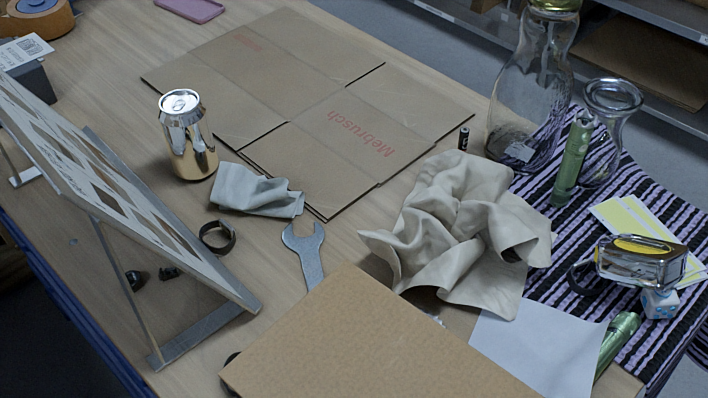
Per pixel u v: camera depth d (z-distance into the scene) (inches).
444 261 29.79
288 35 46.52
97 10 49.90
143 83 43.23
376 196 35.63
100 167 30.78
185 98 34.24
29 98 32.26
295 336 25.21
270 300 30.94
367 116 40.01
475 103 41.22
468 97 41.66
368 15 102.51
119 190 29.02
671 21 69.55
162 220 31.98
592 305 30.33
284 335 25.25
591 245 32.84
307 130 39.18
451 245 30.10
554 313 30.00
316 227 33.95
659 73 81.93
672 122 76.69
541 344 29.04
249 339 29.46
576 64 84.37
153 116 40.78
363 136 38.70
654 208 34.54
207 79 42.94
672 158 78.55
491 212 29.48
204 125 34.35
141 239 22.63
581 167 33.29
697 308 30.08
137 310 25.30
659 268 27.72
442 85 42.59
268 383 23.84
